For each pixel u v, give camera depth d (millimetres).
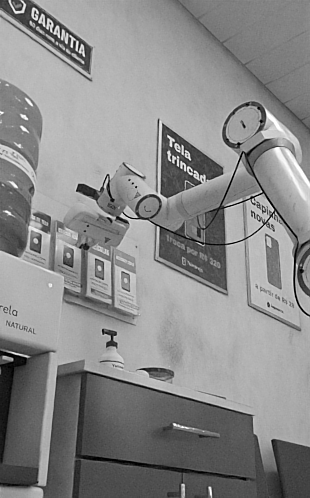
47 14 2010
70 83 2019
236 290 2474
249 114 1317
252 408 1578
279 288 2749
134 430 1225
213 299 2325
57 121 1917
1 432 1128
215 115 2754
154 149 2296
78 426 1135
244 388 2321
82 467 1097
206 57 2844
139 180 1628
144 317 1981
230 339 2340
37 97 1877
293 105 3435
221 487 1390
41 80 1912
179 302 2151
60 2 2098
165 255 2148
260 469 2055
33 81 1883
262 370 2459
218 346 2264
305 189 1185
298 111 3482
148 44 2473
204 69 2795
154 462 1244
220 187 1531
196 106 2640
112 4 2348
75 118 1989
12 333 1073
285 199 1188
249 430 1541
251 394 2347
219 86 2866
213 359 2216
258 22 2883
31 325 1110
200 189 1573
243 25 2902
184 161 2420
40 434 1066
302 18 2854
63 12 2096
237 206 2677
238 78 3055
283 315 2708
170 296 2121
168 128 2396
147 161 2239
